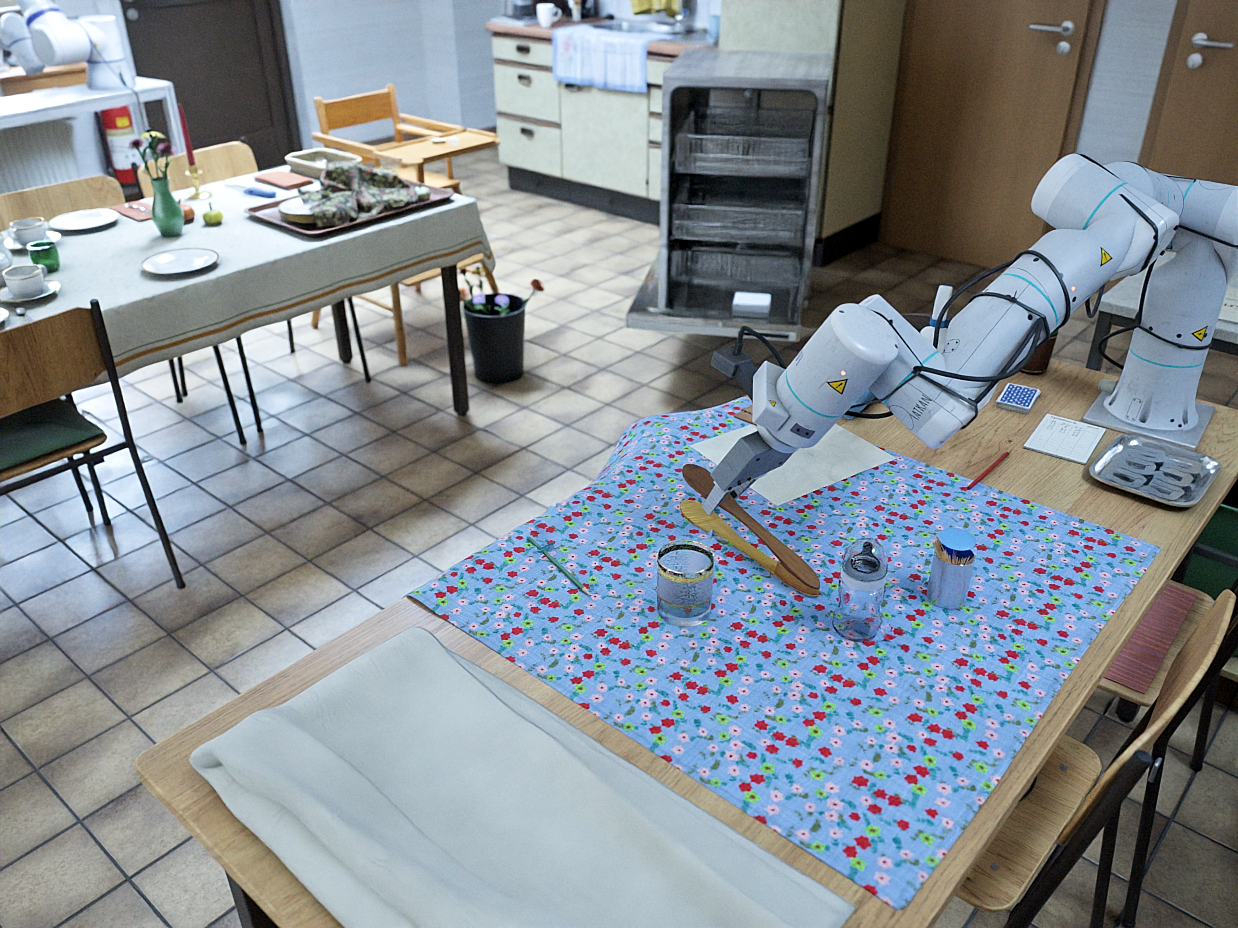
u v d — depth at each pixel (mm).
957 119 4555
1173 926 1818
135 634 2531
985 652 1344
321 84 6273
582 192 5573
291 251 2751
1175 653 1782
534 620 1406
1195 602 1903
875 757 1188
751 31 4453
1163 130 4030
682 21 5215
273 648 2483
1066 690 1283
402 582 2708
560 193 5687
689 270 3835
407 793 1139
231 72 5970
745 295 3540
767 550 1545
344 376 3795
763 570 1502
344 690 1262
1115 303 2077
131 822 2033
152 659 2451
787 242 4025
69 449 2432
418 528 2927
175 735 1227
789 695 1277
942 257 4855
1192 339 1764
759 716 1247
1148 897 1870
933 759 1184
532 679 1307
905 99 4678
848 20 4226
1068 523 1602
